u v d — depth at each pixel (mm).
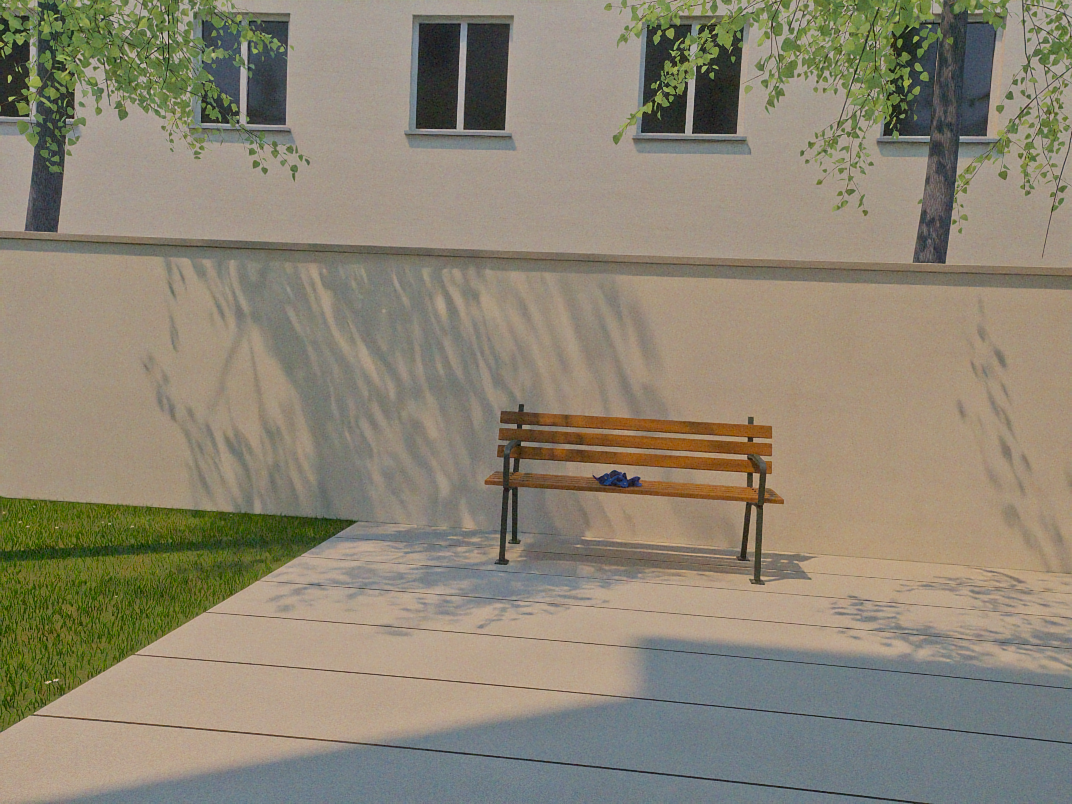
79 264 5617
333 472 5483
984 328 5005
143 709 2555
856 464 5116
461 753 2358
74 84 7661
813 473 5146
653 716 2665
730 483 5203
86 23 6621
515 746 2414
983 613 4055
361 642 3207
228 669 2889
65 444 5679
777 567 4760
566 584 4170
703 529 5233
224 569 4174
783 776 2323
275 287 5476
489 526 5383
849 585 4443
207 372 5550
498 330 5325
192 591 3784
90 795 2073
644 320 5221
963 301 5011
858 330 5083
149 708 2563
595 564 4610
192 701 2623
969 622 3892
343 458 5472
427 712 2613
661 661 3158
